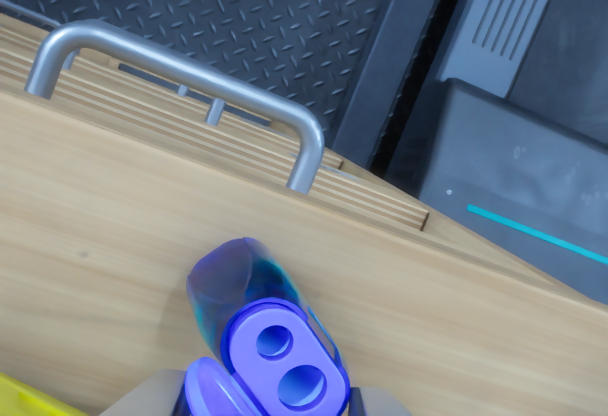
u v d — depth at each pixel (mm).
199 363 158
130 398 161
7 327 198
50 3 1001
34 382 203
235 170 215
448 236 500
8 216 192
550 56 1025
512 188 989
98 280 201
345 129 1082
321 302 217
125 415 152
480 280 227
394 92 1087
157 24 1038
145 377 210
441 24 1129
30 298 198
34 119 189
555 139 1018
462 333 230
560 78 1035
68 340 203
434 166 956
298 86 1100
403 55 1078
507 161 989
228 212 205
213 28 1055
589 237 1024
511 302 231
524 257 997
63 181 194
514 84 1023
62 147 192
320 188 509
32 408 187
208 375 165
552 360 239
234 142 489
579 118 1055
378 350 225
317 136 288
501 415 239
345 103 1090
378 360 225
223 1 1051
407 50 1078
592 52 1038
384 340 224
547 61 1026
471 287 227
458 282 226
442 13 1126
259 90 281
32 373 203
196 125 482
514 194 989
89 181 195
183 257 205
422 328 226
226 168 211
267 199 207
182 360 211
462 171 966
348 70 1112
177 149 209
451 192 960
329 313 218
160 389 168
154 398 162
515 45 1004
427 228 530
